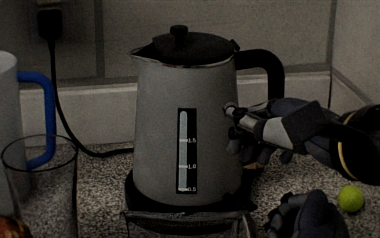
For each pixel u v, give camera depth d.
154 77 0.754
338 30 1.014
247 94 1.029
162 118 0.761
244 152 0.660
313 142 0.528
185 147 0.763
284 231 0.587
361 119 0.483
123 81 1.003
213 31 0.996
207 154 0.771
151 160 0.787
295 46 1.034
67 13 0.890
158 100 0.758
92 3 0.942
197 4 0.973
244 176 0.884
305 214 0.505
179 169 0.772
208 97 0.749
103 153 0.970
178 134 0.759
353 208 0.817
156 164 0.783
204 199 0.789
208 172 0.779
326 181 0.912
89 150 0.959
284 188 0.894
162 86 0.749
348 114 0.512
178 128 0.756
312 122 0.422
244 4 0.988
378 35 0.874
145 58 0.756
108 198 0.866
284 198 0.573
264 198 0.869
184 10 0.973
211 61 0.738
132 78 1.004
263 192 0.884
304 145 0.542
